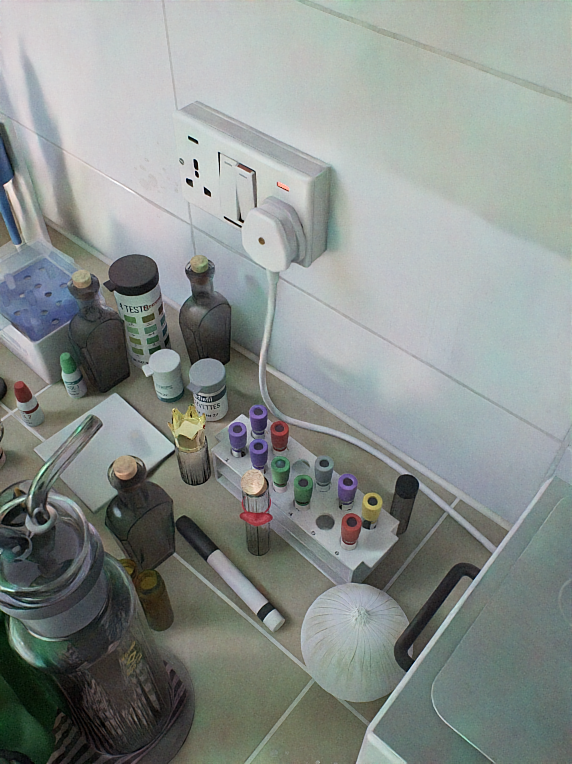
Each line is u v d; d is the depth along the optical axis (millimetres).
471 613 415
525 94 407
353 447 716
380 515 609
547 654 396
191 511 670
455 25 411
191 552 644
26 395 699
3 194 803
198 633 598
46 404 751
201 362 706
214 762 537
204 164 596
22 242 904
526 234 463
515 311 507
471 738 370
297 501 622
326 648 527
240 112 575
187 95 606
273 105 545
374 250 566
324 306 655
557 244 452
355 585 563
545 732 372
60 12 657
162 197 729
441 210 497
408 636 462
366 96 482
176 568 634
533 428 567
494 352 545
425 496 680
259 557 641
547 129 411
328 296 642
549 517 450
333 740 546
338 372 704
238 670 579
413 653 588
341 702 564
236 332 793
